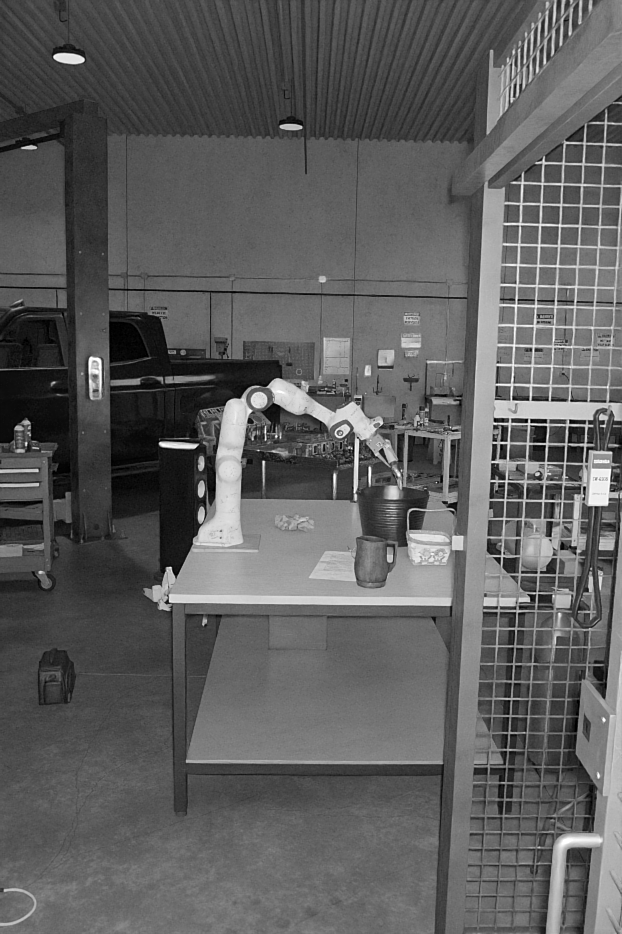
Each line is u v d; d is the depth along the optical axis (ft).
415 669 12.692
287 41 30.278
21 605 17.569
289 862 9.082
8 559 18.144
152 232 45.420
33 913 8.133
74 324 22.513
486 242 6.200
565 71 3.644
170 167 44.907
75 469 23.239
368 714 11.116
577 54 3.477
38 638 15.678
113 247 45.523
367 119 40.337
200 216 45.313
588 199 45.330
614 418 6.572
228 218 45.341
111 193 45.086
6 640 15.526
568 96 3.897
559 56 3.736
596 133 42.270
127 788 10.513
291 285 45.914
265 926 8.054
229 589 9.686
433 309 46.172
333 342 46.394
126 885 8.614
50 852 9.134
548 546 17.787
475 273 6.411
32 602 17.787
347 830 9.714
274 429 33.527
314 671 12.536
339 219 45.397
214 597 9.470
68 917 8.094
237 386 31.227
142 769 10.994
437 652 13.411
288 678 12.254
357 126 41.713
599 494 6.675
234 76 34.513
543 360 46.645
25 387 24.039
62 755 11.300
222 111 39.952
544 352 46.578
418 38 29.271
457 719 6.775
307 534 12.522
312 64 32.798
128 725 12.245
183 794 9.863
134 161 44.842
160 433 28.482
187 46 30.982
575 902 8.478
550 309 46.220
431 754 10.054
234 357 46.486
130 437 27.436
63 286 45.817
